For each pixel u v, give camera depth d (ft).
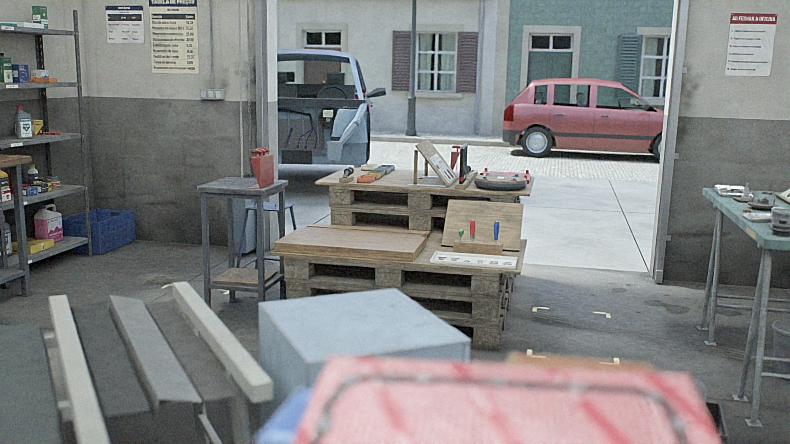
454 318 13.220
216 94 19.261
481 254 13.846
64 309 7.799
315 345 6.255
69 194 19.750
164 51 19.497
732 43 16.634
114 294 15.853
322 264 14.716
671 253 17.824
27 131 16.780
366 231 15.025
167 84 19.668
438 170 15.918
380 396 3.092
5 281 14.898
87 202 18.675
